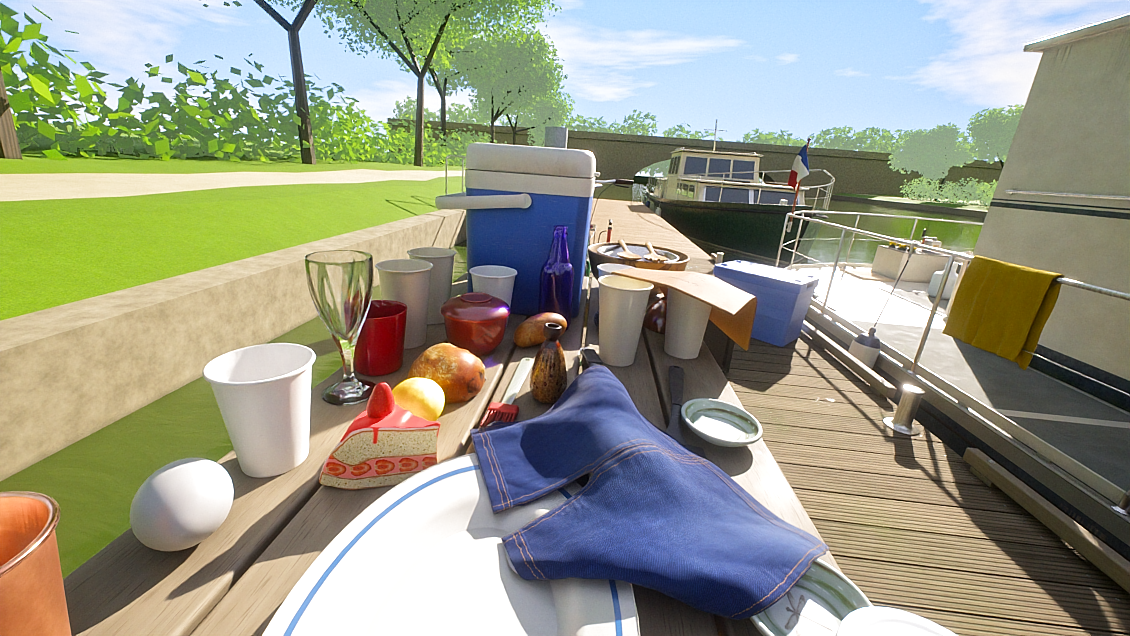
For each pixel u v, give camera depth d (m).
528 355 0.730
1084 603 1.183
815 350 2.899
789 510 0.425
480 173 0.838
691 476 0.419
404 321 0.630
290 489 0.406
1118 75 2.532
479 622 0.295
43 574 0.222
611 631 0.279
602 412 0.445
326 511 0.384
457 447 0.484
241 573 0.331
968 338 2.253
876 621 0.223
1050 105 2.919
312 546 0.349
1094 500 1.622
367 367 0.616
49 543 0.226
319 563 0.307
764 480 0.466
